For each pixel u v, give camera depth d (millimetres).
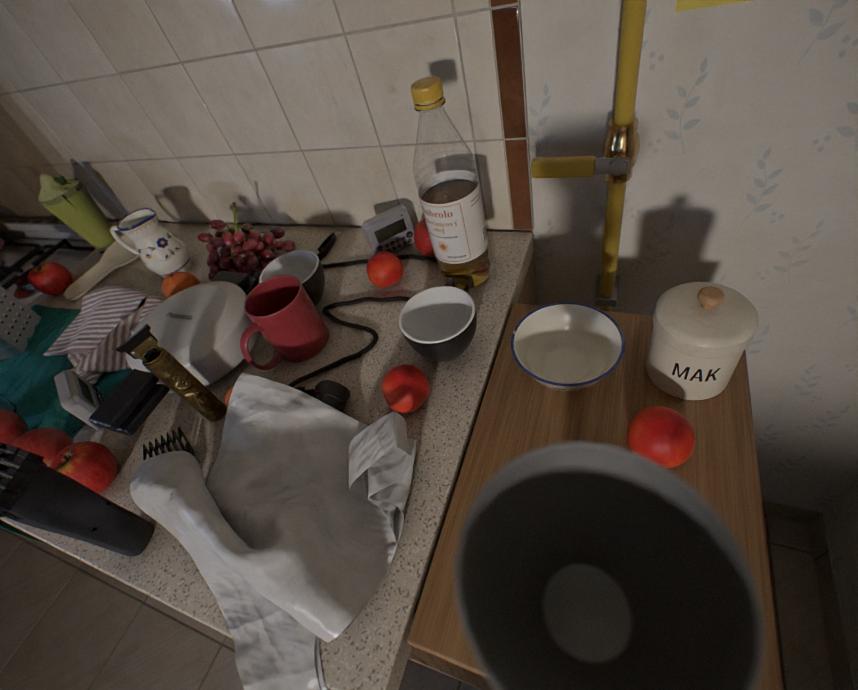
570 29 490
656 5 450
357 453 454
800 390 783
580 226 678
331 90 633
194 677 1190
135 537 466
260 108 698
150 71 715
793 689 928
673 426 392
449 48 538
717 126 514
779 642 983
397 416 452
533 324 522
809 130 487
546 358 522
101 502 434
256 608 413
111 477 540
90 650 1297
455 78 562
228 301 633
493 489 179
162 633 1284
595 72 514
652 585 186
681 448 389
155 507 446
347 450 501
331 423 506
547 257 746
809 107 472
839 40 425
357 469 444
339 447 500
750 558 357
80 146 923
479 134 609
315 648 382
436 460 475
